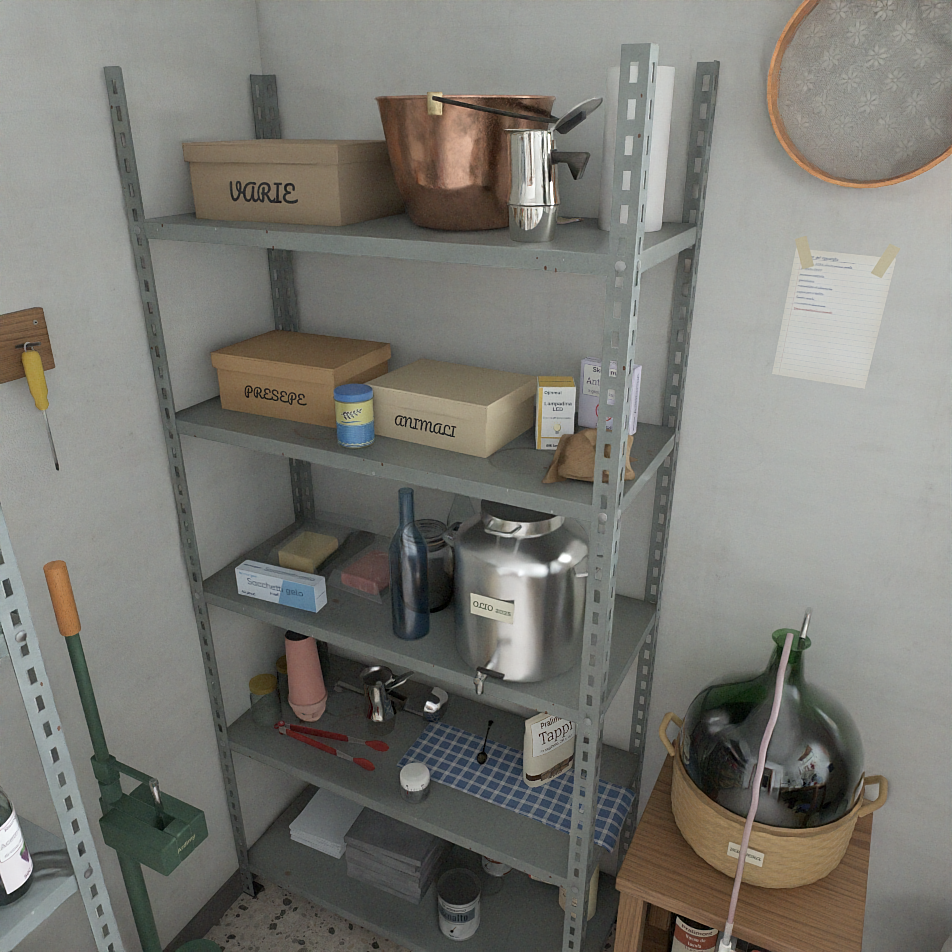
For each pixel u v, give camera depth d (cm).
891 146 117.1
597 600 166.5
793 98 123.0
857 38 114.1
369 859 193.8
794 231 129.8
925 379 129.1
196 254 156.9
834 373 134.9
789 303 134.1
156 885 180.4
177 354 157.4
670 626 167.8
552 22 134.6
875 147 120.5
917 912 166.3
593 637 154.7
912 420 132.2
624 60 95.1
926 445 132.7
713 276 138.1
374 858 192.9
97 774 140.4
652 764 183.5
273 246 128.6
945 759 151.3
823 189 125.7
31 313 127.0
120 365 145.9
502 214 124.6
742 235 133.6
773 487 147.0
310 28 154.7
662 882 142.3
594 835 161.2
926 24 112.3
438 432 139.3
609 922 188.3
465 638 144.0
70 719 150.6
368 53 151.3
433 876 198.3
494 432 137.1
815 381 136.9
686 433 150.7
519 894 195.2
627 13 129.0
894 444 134.9
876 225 124.3
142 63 138.0
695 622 164.8
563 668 143.3
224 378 156.6
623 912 146.7
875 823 163.1
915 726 151.6
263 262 173.9
